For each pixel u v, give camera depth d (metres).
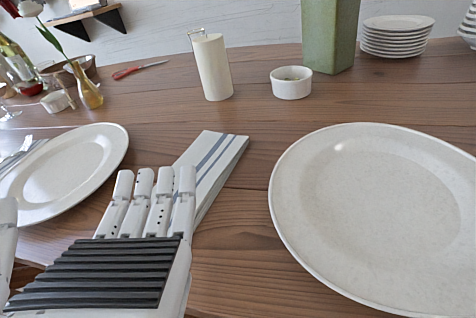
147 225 0.177
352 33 0.507
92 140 0.475
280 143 0.386
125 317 0.093
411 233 0.228
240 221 0.291
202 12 1.661
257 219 0.289
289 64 0.625
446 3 1.292
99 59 2.123
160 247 0.140
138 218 0.184
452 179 0.261
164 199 0.202
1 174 0.444
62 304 0.098
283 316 0.205
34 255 0.297
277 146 0.381
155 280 0.113
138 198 0.205
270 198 0.279
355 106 0.432
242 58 0.716
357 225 0.247
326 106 0.446
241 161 0.369
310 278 0.227
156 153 0.421
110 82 0.781
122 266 0.121
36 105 0.774
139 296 0.100
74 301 0.099
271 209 0.268
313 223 0.252
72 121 0.600
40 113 0.703
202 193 0.316
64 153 0.462
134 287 0.106
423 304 0.174
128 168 0.403
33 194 0.379
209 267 0.253
